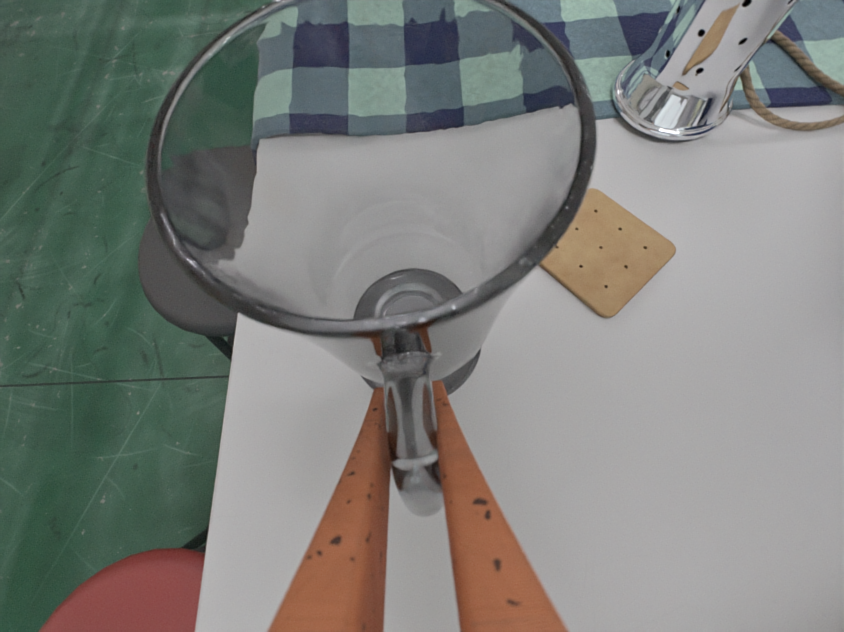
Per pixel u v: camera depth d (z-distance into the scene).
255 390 0.185
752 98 0.207
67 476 0.899
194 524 0.847
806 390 0.169
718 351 0.177
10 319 1.050
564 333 0.185
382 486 0.072
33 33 1.463
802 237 0.194
